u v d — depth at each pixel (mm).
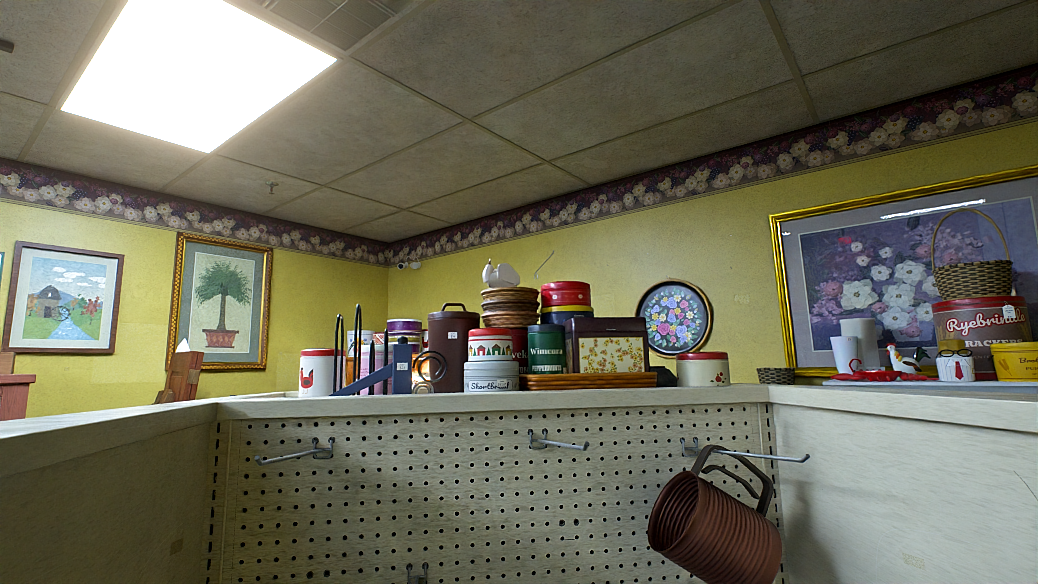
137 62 1761
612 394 881
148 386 2879
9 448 367
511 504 838
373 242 4209
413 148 2516
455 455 837
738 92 2057
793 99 2120
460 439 842
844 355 1910
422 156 2613
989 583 538
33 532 410
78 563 468
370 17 1571
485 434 898
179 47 1685
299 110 2129
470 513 873
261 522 777
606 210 2995
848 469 743
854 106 2191
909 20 1643
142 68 1796
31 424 455
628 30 1664
